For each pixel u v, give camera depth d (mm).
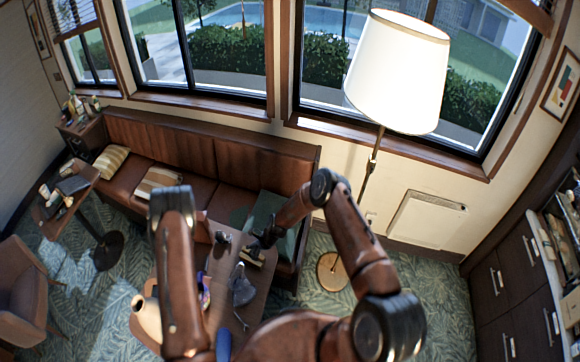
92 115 1688
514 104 842
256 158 1413
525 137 827
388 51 535
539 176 840
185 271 303
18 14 1107
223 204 1526
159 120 1560
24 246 943
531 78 686
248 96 1438
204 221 897
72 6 1171
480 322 1183
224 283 891
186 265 310
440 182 1247
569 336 384
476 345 1183
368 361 280
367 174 982
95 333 1178
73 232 1711
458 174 1162
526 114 751
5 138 1337
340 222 452
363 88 635
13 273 847
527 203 932
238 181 1563
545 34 508
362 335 302
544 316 608
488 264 1268
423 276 1628
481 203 1214
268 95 1257
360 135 1269
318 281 1632
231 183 1618
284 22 972
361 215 447
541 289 690
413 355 275
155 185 1563
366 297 322
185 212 365
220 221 1437
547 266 674
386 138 1264
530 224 886
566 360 332
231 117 1459
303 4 998
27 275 923
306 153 1330
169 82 1749
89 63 1658
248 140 1398
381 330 272
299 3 990
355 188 1517
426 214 1335
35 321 808
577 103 513
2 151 1307
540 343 572
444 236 1405
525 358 646
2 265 741
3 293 690
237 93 1467
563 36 426
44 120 1981
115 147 1732
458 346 1220
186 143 1538
